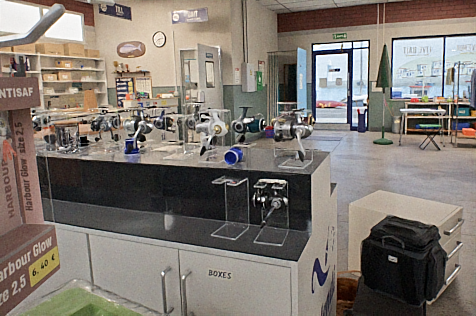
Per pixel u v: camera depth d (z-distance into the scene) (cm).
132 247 116.5
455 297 208.0
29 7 671.9
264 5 865.6
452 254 204.3
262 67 866.7
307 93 968.2
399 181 455.6
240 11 735.2
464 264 244.8
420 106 870.4
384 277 149.6
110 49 807.3
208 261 106.2
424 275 140.6
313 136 856.0
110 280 122.2
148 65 775.5
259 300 101.5
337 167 539.2
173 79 757.1
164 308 109.5
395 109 892.2
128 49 783.0
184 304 106.4
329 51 941.5
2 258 14.5
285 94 989.0
